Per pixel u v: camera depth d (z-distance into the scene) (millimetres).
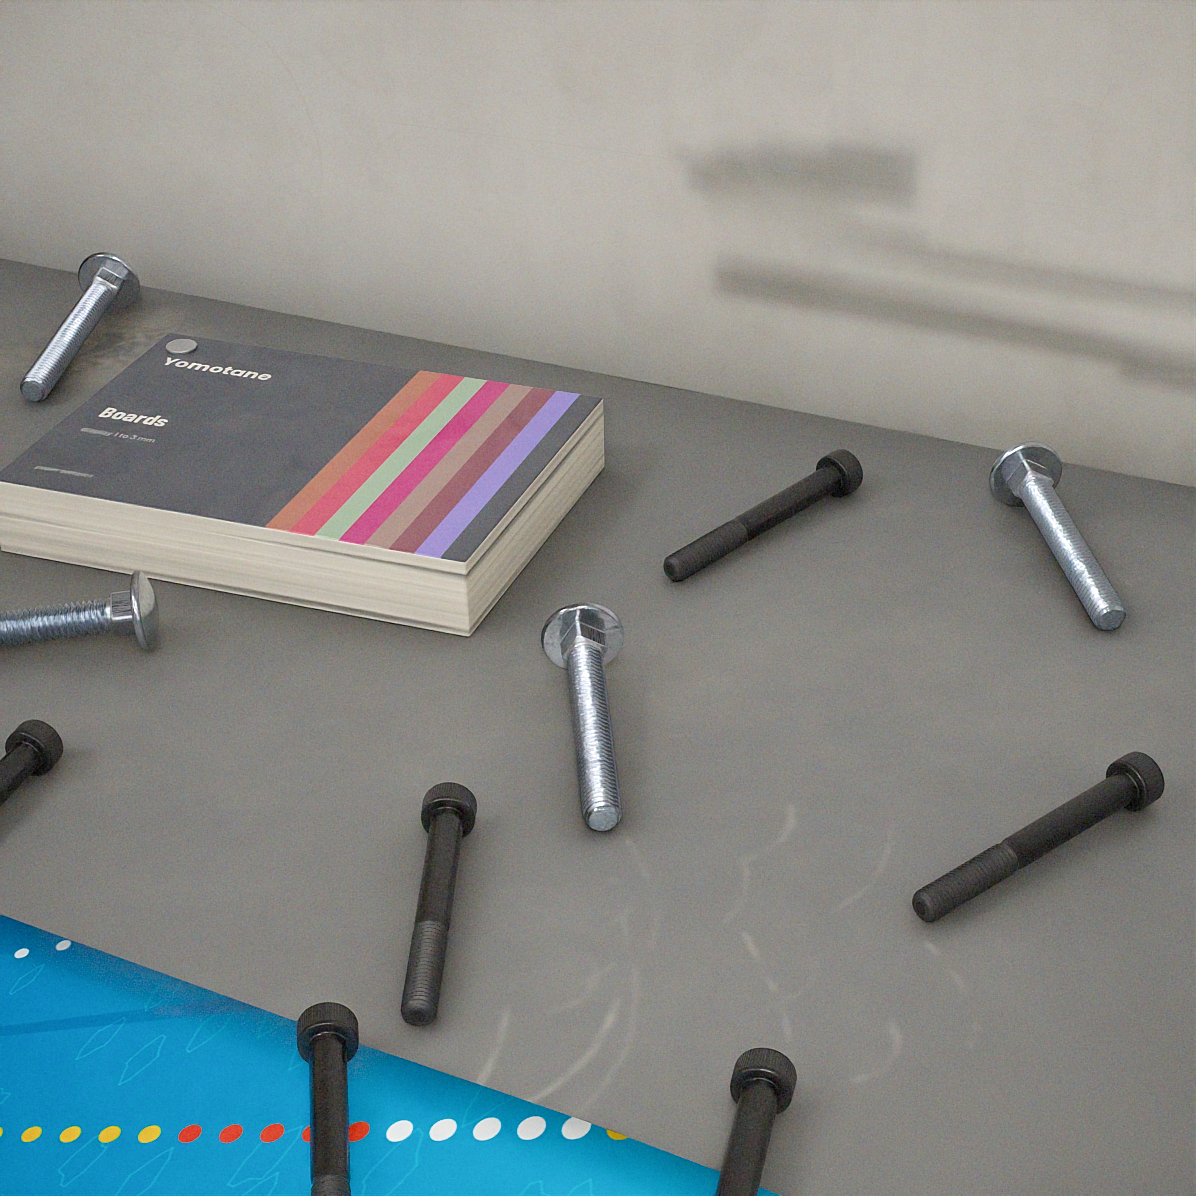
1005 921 592
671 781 643
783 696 675
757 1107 523
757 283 829
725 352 846
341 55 857
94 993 576
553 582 729
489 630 707
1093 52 743
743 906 599
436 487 728
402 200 874
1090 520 753
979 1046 555
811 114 792
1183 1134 530
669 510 764
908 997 570
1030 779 641
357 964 583
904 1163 525
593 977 578
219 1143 533
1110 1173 521
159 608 721
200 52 882
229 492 728
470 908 600
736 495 771
